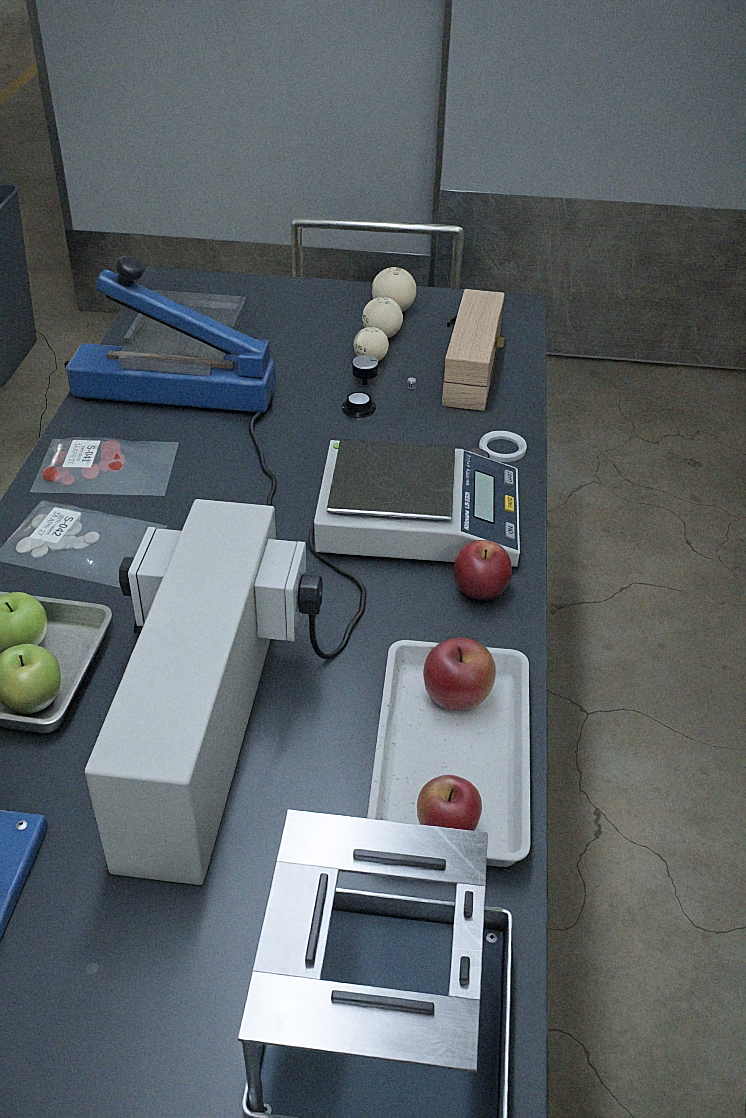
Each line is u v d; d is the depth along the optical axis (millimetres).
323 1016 819
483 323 1817
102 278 1652
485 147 3164
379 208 3405
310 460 1662
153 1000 1002
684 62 2948
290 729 1253
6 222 3240
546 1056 969
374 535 1452
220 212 3480
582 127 3093
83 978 1017
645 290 3388
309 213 3445
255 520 1276
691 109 3025
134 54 3192
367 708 1280
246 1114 884
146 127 3330
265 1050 953
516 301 2075
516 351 1929
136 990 1009
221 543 1243
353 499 1466
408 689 1301
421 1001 822
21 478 1613
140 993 1006
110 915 1067
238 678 1173
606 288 3400
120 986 1011
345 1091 927
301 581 1248
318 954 858
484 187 3241
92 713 1266
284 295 2076
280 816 1160
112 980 1016
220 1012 994
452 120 3126
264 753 1225
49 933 1051
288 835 942
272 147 3321
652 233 3267
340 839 940
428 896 1090
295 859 924
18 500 1572
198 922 1063
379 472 1515
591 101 3044
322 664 1333
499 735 1249
